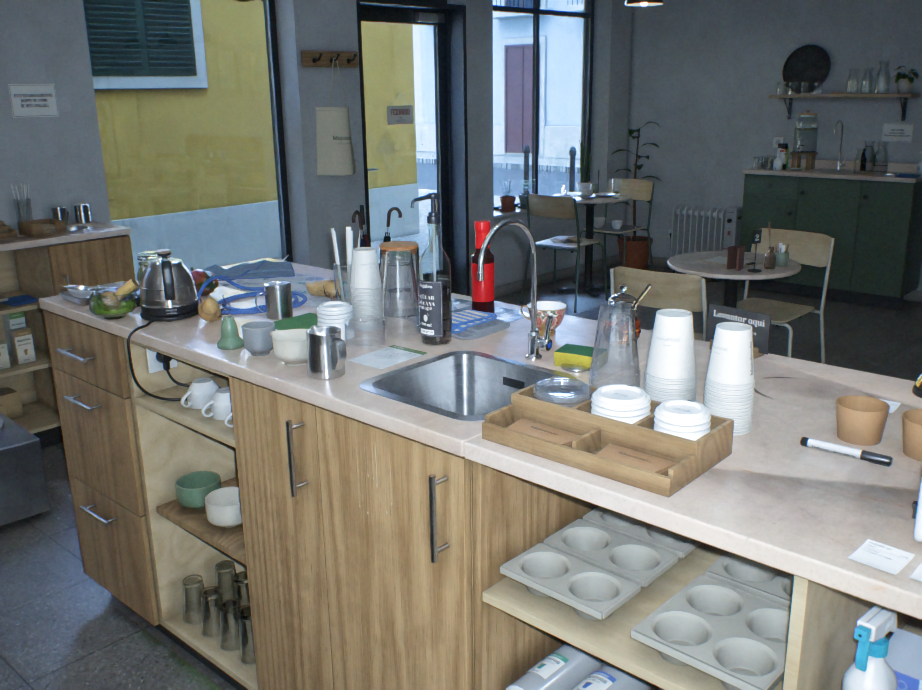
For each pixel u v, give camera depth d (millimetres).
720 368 1441
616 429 1374
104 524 2467
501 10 6486
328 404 1685
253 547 2008
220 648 2355
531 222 6921
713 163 7245
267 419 1850
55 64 4074
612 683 1595
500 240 6679
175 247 7638
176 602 2502
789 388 1682
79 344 2411
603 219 7014
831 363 5038
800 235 4504
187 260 7746
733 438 1450
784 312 4369
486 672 1594
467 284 6486
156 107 7298
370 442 1629
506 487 1537
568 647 1713
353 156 5450
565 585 1474
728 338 1426
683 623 1392
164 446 2383
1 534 3231
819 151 6652
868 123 6376
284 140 5281
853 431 1411
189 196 7666
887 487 1266
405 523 1611
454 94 6162
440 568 1571
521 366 1839
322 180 5333
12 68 3942
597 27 7324
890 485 1272
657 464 1303
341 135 5251
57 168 4165
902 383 1700
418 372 1848
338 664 1871
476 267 2222
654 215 7719
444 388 1914
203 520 2315
